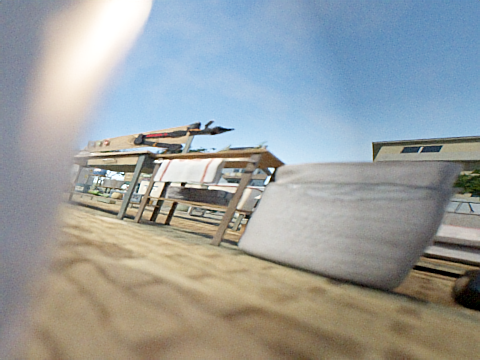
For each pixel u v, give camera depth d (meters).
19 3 0.061
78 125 0.093
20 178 0.074
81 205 2.139
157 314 0.303
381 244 0.606
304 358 0.256
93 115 0.110
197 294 0.392
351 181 0.668
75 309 0.282
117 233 0.890
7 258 0.081
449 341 0.362
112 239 0.757
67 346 0.214
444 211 0.566
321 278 0.662
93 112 0.108
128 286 0.383
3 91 0.063
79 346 0.217
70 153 0.093
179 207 3.817
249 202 1.960
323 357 0.262
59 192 0.095
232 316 0.333
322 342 0.296
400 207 0.597
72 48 0.078
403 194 0.596
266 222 0.816
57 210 0.100
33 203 0.082
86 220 1.131
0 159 0.067
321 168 0.726
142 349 0.228
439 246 1.088
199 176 1.008
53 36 0.070
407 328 0.390
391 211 0.605
